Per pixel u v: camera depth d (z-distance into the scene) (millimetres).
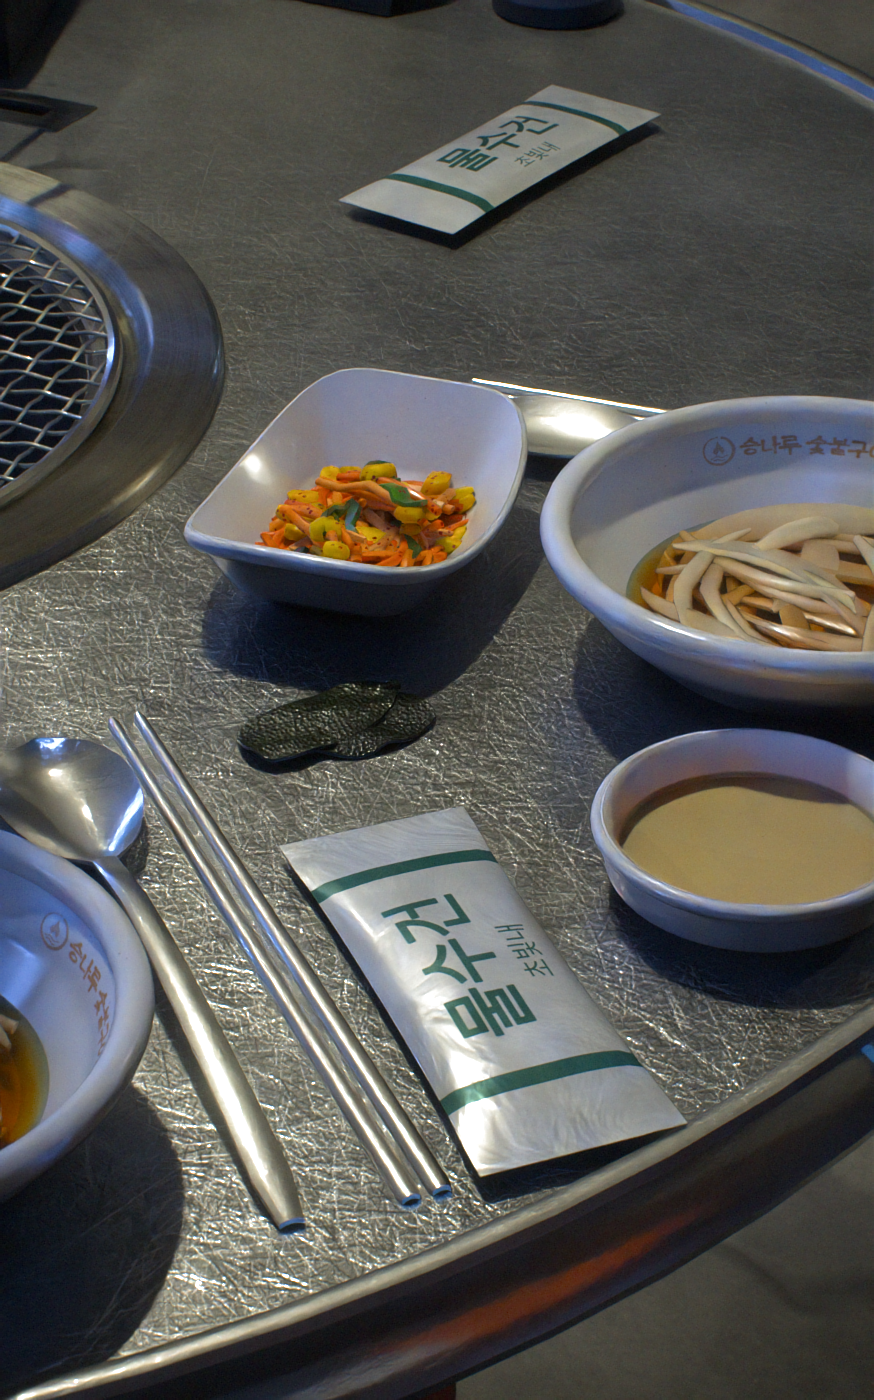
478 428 1053
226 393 1132
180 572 1026
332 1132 794
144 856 893
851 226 1256
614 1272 789
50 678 972
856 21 3409
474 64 1399
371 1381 755
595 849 897
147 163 1306
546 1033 811
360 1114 796
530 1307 774
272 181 1291
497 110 1355
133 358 1156
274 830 904
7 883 819
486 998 822
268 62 1401
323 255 1231
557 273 1218
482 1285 760
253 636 993
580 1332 1731
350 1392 753
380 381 1064
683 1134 785
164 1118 798
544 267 1222
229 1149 788
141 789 921
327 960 853
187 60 1402
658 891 843
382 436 1062
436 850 883
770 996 841
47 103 1357
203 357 1140
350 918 856
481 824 907
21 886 817
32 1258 755
